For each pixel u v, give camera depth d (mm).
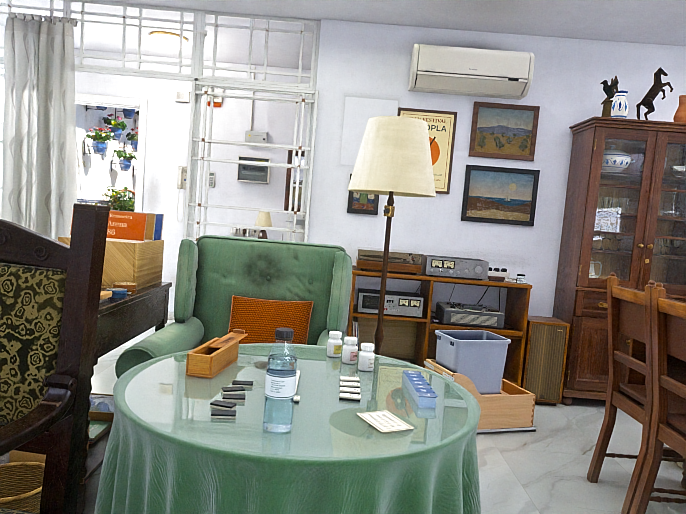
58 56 3861
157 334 2075
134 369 1356
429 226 4040
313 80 4002
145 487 1041
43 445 1208
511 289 3953
